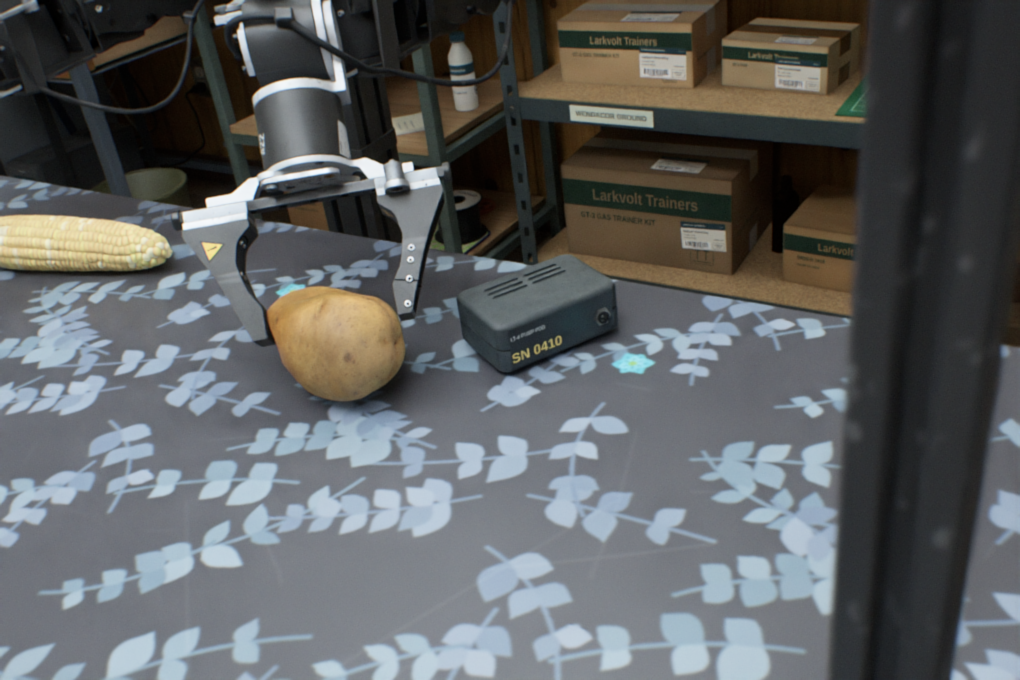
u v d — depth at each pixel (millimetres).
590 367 643
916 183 135
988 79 123
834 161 2132
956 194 132
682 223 1965
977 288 137
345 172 655
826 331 648
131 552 539
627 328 679
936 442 152
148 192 2594
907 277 142
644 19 1844
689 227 1962
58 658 479
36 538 558
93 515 570
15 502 588
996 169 127
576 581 484
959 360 143
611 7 1947
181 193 2455
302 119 627
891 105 130
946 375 145
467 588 488
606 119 1856
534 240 2087
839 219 1865
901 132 131
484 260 791
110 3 870
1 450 637
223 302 779
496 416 608
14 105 2538
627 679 431
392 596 489
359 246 839
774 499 518
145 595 509
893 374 150
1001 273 135
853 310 148
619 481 544
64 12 859
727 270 1972
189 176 3257
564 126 2438
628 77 1900
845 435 160
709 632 448
